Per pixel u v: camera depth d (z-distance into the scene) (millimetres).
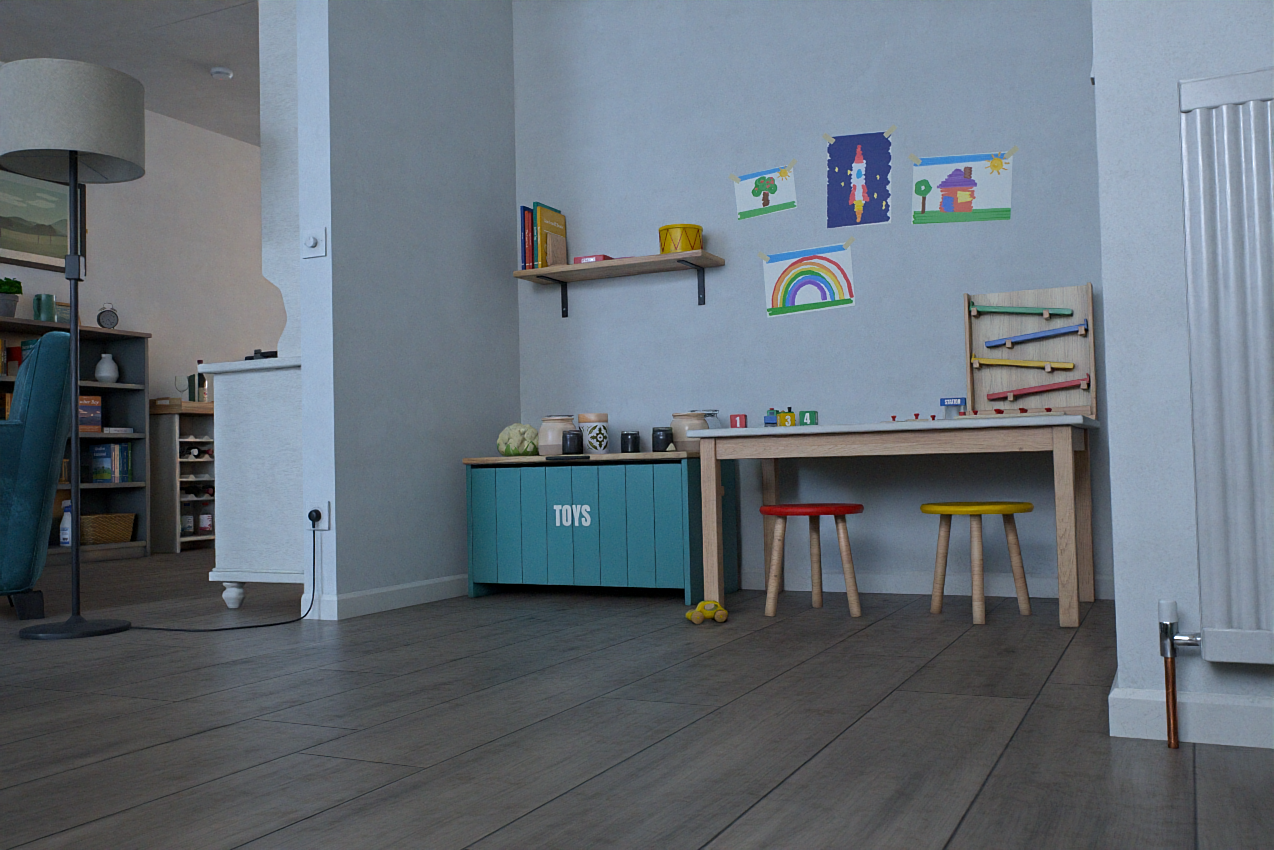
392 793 1478
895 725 1789
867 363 3628
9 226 5720
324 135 3314
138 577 4786
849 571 3055
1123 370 1706
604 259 3882
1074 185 3364
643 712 1928
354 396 3360
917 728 1766
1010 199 3441
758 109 3812
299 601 3737
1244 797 1373
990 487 3451
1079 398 3262
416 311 3649
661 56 3977
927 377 3543
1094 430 3325
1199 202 1584
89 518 5761
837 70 3693
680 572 3394
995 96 3471
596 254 4074
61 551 5566
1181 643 1604
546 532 3603
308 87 3345
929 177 3551
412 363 3620
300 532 3451
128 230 6381
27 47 5545
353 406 3355
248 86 6177
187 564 5433
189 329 6747
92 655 2697
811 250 3716
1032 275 3411
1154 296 1689
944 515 3053
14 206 5749
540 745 1715
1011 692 2019
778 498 3674
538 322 4175
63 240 5995
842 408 3661
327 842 1288
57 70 3000
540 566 3610
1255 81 1556
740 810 1370
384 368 3492
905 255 3582
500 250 4117
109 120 3069
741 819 1335
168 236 6632
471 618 3204
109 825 1371
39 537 3428
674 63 3954
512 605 3486
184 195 6751
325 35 3321
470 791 1479
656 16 3989
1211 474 1570
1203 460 1580
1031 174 3419
